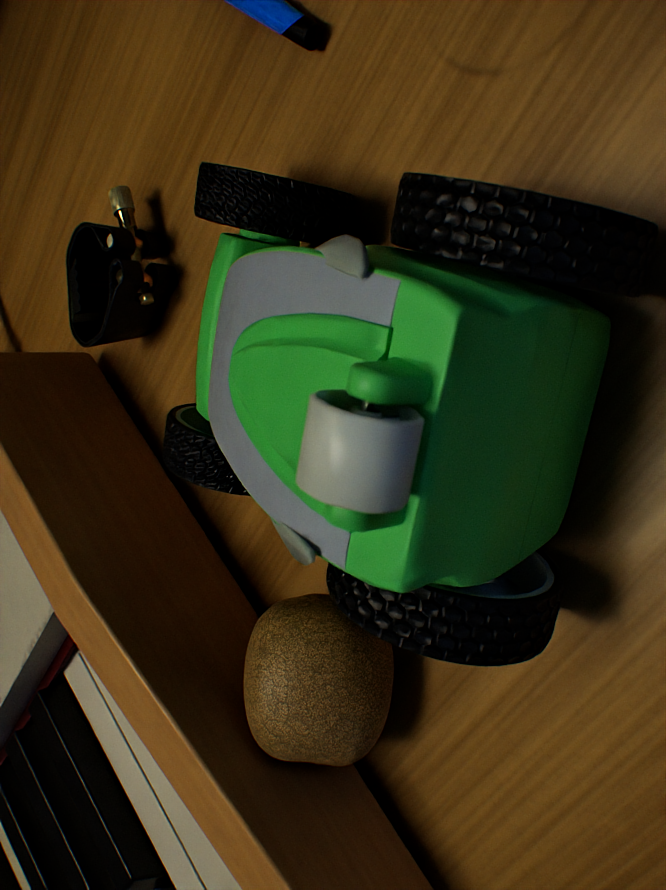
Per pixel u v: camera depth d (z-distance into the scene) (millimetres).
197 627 281
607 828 232
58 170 364
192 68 308
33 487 282
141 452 325
